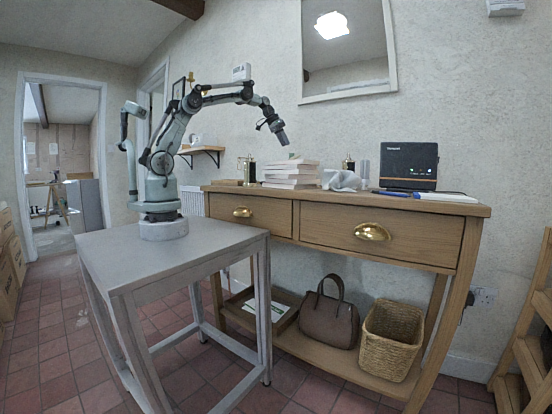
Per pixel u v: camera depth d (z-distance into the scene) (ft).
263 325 2.149
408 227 1.496
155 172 1.667
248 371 2.597
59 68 4.920
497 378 1.617
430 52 1.982
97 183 7.363
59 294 3.645
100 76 6.187
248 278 4.365
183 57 5.037
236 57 3.841
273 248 3.840
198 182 5.038
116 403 1.745
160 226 1.631
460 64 1.812
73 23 3.808
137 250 1.415
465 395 1.771
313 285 3.420
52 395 1.512
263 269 2.036
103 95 6.419
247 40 3.621
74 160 13.954
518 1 1.158
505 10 1.281
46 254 5.601
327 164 3.032
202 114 4.676
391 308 2.673
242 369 2.622
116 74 6.673
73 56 5.195
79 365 2.102
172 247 1.526
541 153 1.444
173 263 1.247
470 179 1.966
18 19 2.776
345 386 2.299
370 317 2.299
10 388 1.308
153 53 6.294
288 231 2.181
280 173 2.346
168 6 3.826
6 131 3.953
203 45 4.458
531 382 1.041
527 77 1.395
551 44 1.137
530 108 1.444
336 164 2.951
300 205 2.059
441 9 1.767
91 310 3.396
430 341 2.347
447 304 1.352
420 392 1.463
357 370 2.039
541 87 1.323
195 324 2.953
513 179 1.670
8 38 3.173
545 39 1.163
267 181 2.580
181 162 5.457
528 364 1.185
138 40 5.503
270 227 2.319
